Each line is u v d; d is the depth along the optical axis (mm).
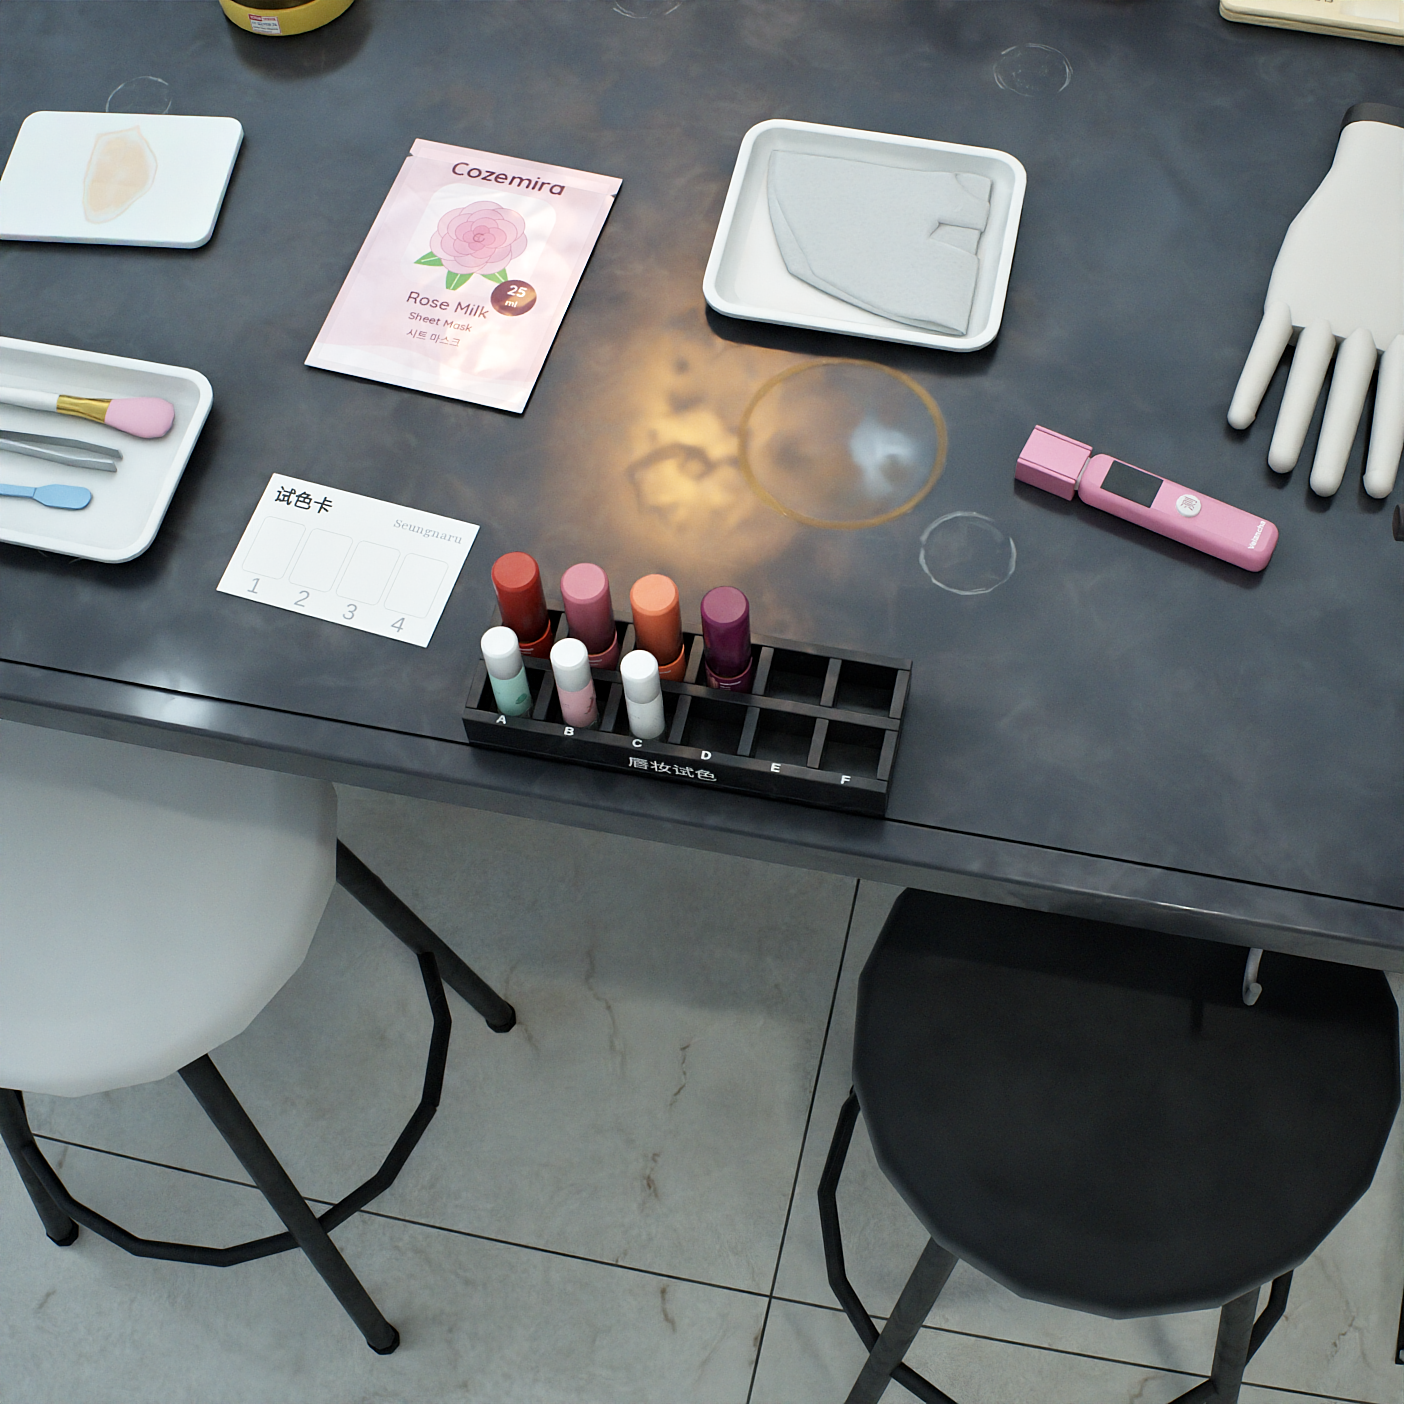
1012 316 1134
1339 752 1015
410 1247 1782
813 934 1894
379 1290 1767
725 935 1897
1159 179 1173
